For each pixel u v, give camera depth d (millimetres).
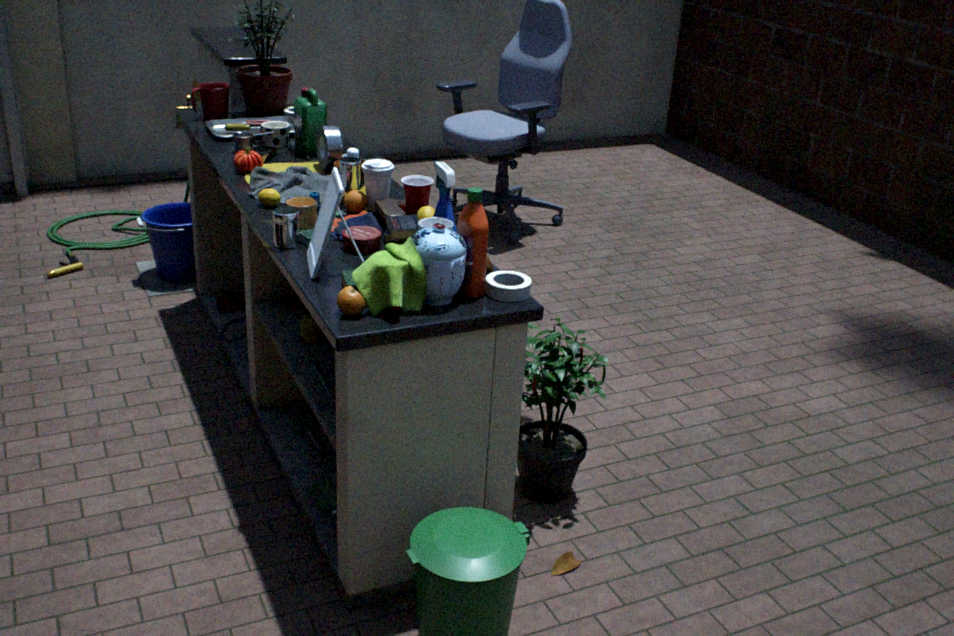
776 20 6037
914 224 5301
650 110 7110
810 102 5876
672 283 4670
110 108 5530
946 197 5087
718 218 5566
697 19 6727
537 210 5519
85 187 5474
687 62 6895
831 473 3265
